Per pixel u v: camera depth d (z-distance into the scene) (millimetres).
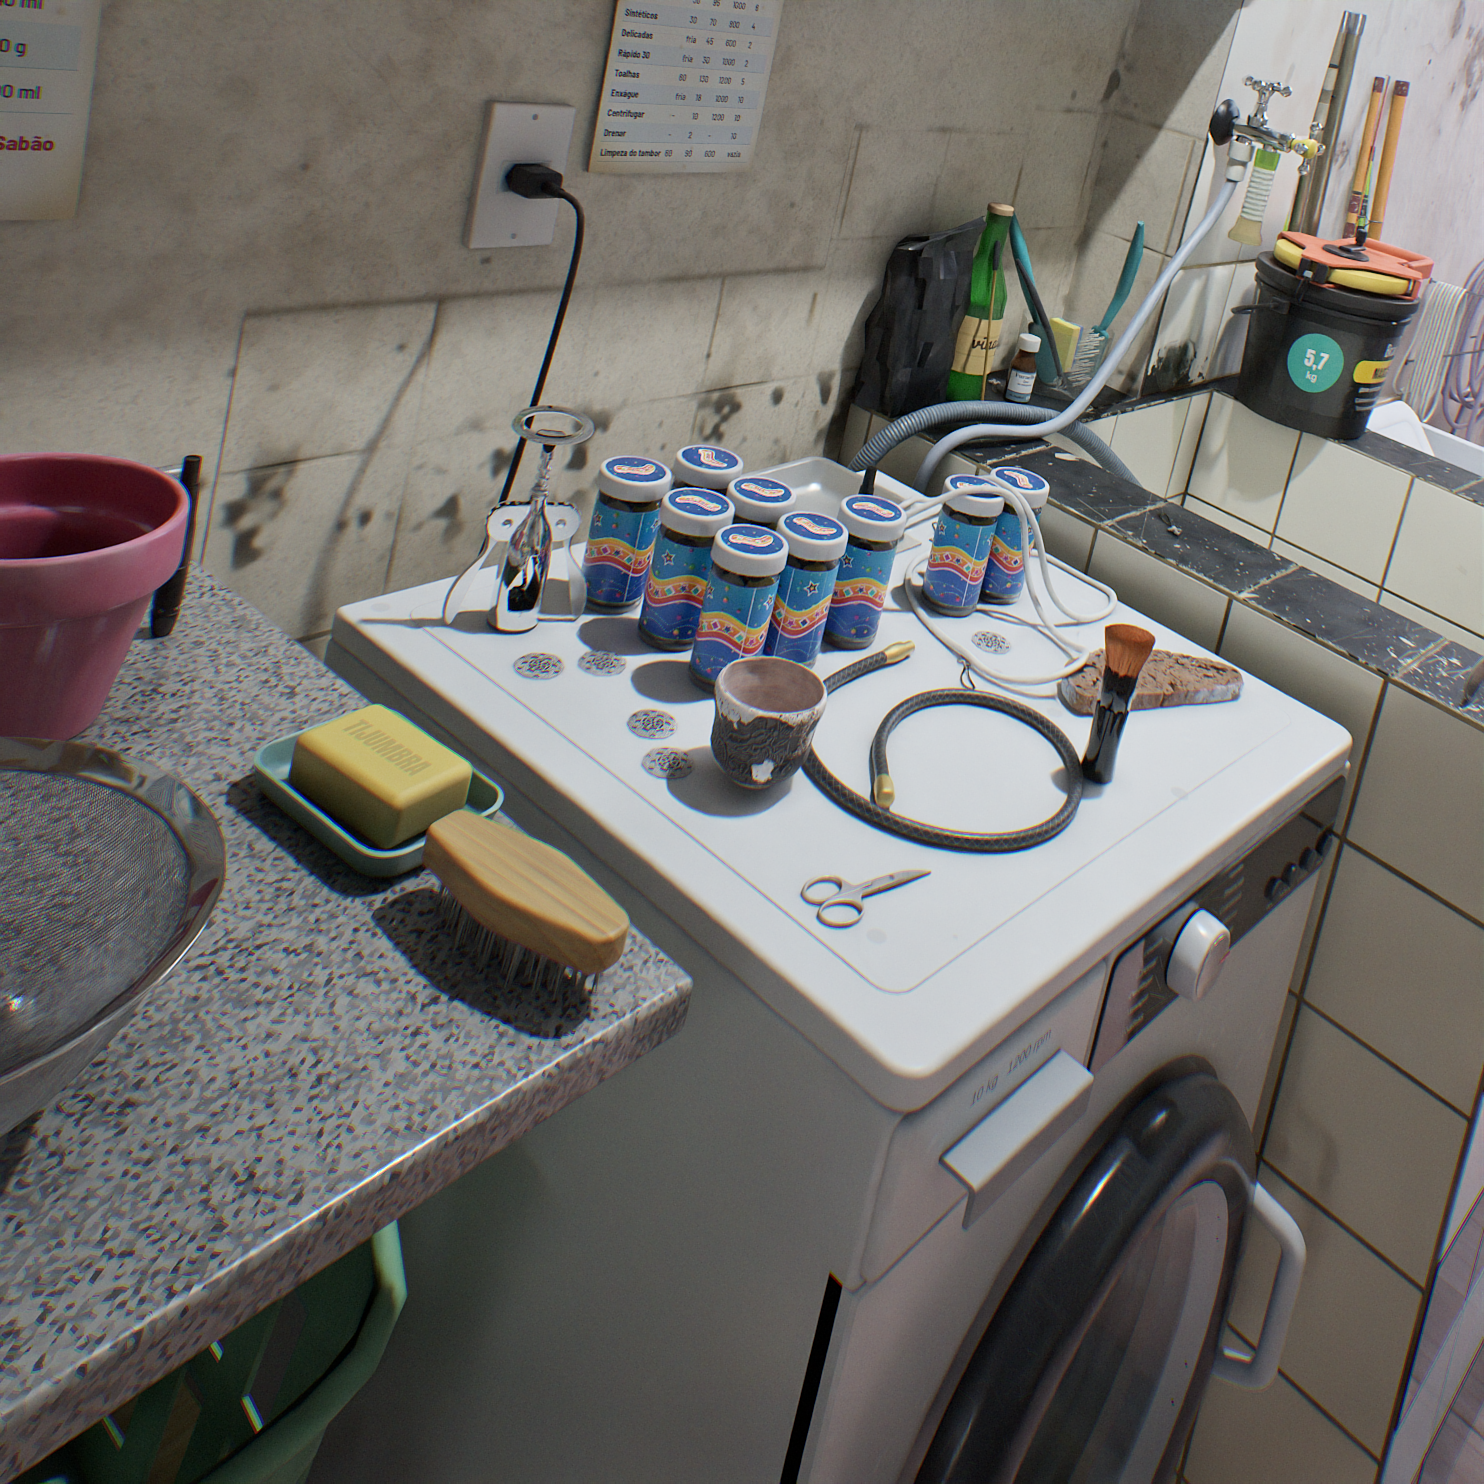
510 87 1217
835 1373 858
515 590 1173
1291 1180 1406
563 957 770
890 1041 848
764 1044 886
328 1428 1129
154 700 944
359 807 851
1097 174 1969
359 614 1133
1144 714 1245
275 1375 1167
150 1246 632
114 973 702
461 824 823
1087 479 1616
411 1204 695
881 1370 898
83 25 963
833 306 1619
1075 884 1014
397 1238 871
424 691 1073
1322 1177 1388
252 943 780
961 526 1309
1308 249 1967
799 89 1478
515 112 1215
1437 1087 1325
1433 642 1425
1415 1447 1469
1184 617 1450
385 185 1158
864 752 1098
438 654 1104
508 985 781
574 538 1423
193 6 1014
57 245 997
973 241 1693
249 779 892
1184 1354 1263
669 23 1316
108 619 870
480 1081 729
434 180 1189
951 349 1689
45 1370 586
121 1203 646
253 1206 654
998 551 1358
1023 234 1872
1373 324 1926
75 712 888
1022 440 1685
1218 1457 1458
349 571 1241
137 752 897
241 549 1161
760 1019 888
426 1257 1068
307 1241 653
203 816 722
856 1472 909
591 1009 781
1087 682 1242
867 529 1207
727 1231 904
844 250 1605
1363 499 1949
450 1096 718
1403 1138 1344
